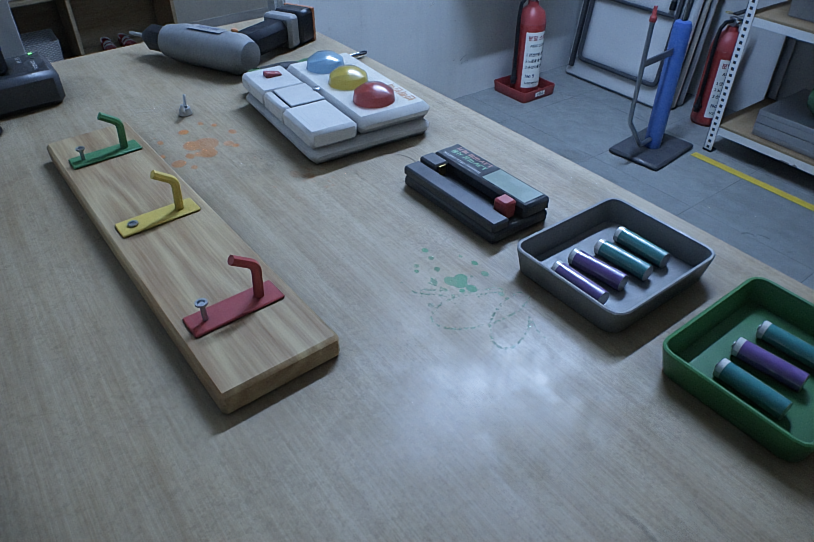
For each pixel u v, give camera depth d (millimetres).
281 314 439
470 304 477
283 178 627
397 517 339
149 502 345
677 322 461
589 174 634
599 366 427
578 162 2399
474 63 2834
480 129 715
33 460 365
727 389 405
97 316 466
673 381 416
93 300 480
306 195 601
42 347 440
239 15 3707
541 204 549
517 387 412
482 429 386
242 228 558
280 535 331
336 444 377
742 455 369
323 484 355
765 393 385
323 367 426
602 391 409
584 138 2560
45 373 420
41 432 382
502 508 343
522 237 547
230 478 358
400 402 402
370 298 483
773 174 2337
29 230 556
